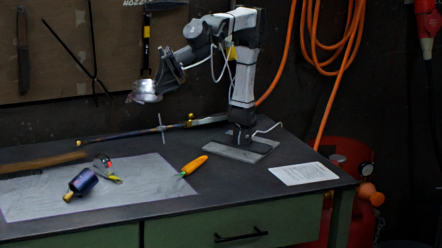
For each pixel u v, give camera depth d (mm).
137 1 2719
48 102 2795
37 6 2628
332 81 3093
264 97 2985
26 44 2632
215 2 2830
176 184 2525
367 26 3045
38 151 2771
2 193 2488
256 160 2658
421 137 3323
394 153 3315
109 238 2348
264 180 2545
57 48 2702
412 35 3119
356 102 3164
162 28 2783
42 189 2508
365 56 3094
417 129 3299
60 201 2434
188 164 2590
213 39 2395
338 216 2582
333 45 2934
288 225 2518
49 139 2848
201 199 2436
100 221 2323
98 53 2751
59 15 2661
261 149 2709
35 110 2792
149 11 2746
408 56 3151
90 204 2415
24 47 2625
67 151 2767
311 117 3129
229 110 2697
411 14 3081
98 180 2437
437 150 3145
